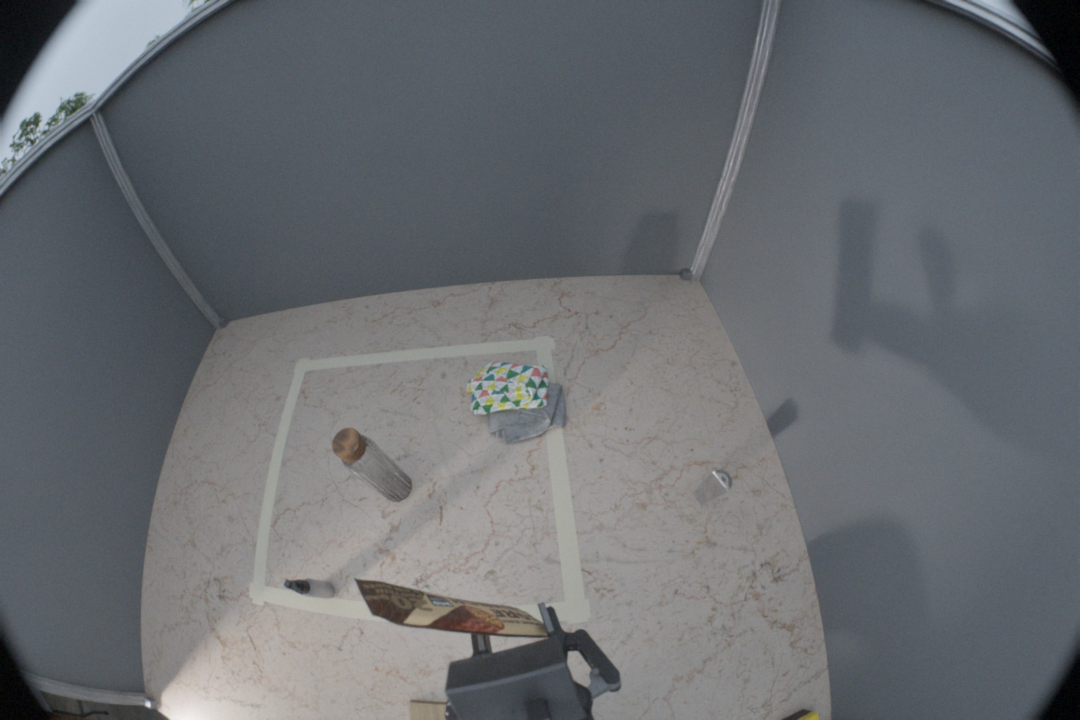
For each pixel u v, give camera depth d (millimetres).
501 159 700
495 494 666
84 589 229
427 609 224
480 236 871
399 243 853
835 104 357
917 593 275
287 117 507
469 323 914
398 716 412
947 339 274
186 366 786
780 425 691
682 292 988
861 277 426
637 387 803
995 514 173
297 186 653
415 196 748
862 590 396
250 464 675
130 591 384
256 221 695
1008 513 152
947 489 266
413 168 687
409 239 847
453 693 132
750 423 746
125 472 491
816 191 482
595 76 551
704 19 423
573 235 895
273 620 483
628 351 862
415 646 495
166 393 692
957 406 260
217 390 793
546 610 278
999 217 147
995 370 195
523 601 552
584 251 942
